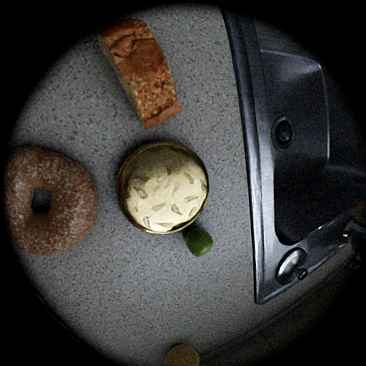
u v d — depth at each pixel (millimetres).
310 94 401
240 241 204
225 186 178
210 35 137
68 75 111
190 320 210
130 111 132
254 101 164
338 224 277
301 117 406
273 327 265
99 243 149
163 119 128
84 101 119
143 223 145
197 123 153
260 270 225
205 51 139
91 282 154
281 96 372
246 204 193
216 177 172
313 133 434
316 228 258
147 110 119
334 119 425
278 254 232
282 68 356
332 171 456
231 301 227
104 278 158
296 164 436
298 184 427
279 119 383
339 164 447
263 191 194
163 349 210
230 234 196
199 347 234
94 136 128
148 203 142
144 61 100
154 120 124
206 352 244
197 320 215
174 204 149
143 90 107
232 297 226
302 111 403
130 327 182
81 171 117
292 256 236
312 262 274
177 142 151
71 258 143
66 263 142
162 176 140
